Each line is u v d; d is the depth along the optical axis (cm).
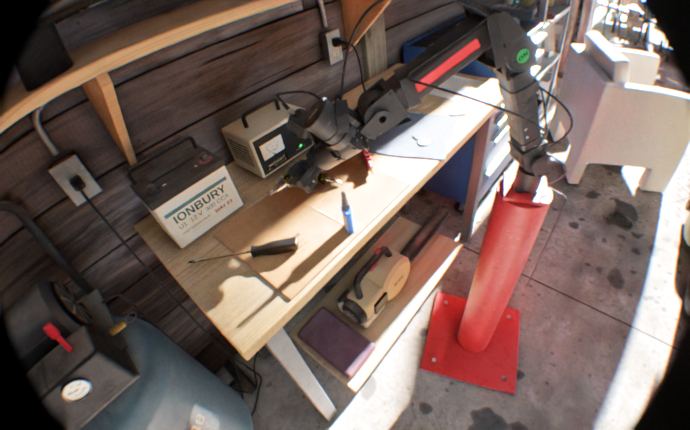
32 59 33.7
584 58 178.7
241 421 98.0
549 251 163.2
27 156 60.9
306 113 60.4
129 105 74.8
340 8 113.1
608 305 135.5
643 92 143.9
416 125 102.3
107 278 86.3
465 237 174.2
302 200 81.6
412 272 156.8
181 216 71.4
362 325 137.9
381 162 89.9
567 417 106.2
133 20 67.6
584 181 197.9
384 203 76.6
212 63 86.9
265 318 58.4
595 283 144.9
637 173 196.1
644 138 160.4
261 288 63.5
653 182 176.6
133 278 92.8
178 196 69.0
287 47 103.3
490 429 109.1
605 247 158.8
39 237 61.8
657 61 178.7
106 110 55.5
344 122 52.6
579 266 153.5
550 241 167.8
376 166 88.8
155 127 82.0
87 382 46.0
